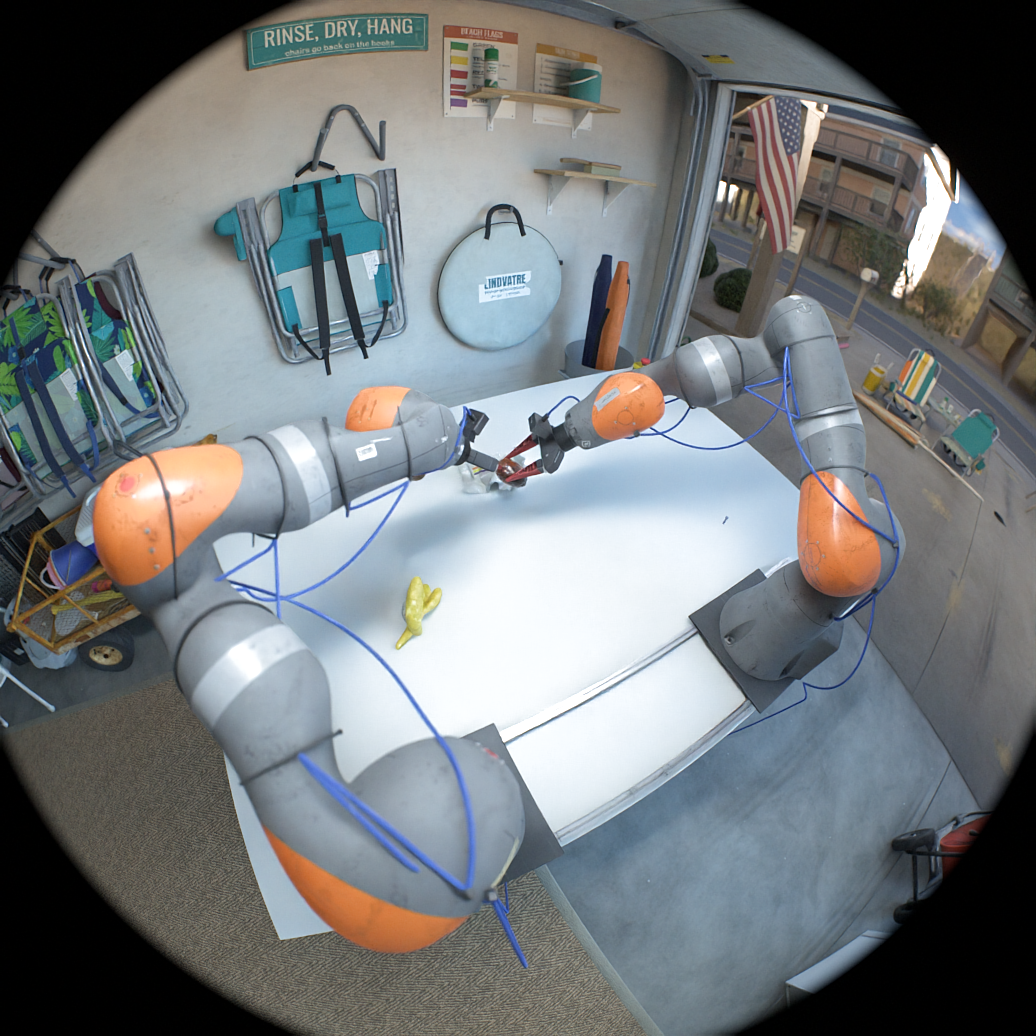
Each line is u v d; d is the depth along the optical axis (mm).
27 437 730
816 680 1409
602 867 996
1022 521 2214
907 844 731
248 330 1246
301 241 1075
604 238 1670
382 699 736
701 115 1121
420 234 1318
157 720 1151
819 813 1021
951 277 14496
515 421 1343
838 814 999
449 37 721
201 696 251
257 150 786
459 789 278
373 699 734
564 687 771
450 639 833
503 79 921
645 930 826
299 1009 522
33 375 650
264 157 818
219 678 257
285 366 1439
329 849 219
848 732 1228
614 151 1315
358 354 1578
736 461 1265
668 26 637
